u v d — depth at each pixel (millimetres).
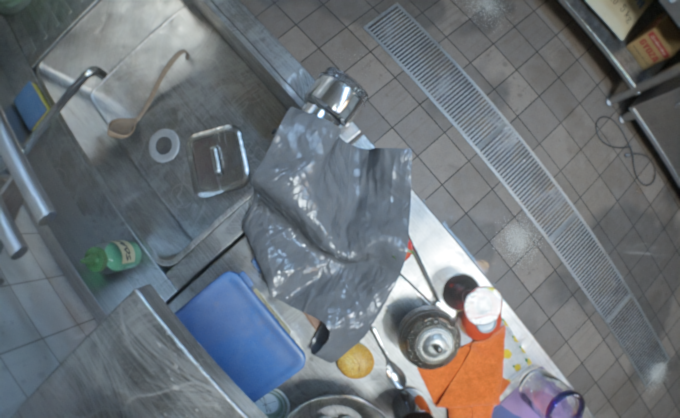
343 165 771
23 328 458
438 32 1615
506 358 776
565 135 1599
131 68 1064
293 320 781
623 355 1564
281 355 678
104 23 880
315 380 777
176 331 293
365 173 778
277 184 680
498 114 1602
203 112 1058
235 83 1061
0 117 256
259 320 680
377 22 1616
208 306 681
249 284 686
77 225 740
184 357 285
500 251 1583
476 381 757
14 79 801
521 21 1618
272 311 737
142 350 285
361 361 743
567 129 1600
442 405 753
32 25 806
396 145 1598
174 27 1068
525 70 1609
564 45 1614
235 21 803
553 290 1576
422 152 1597
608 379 1560
